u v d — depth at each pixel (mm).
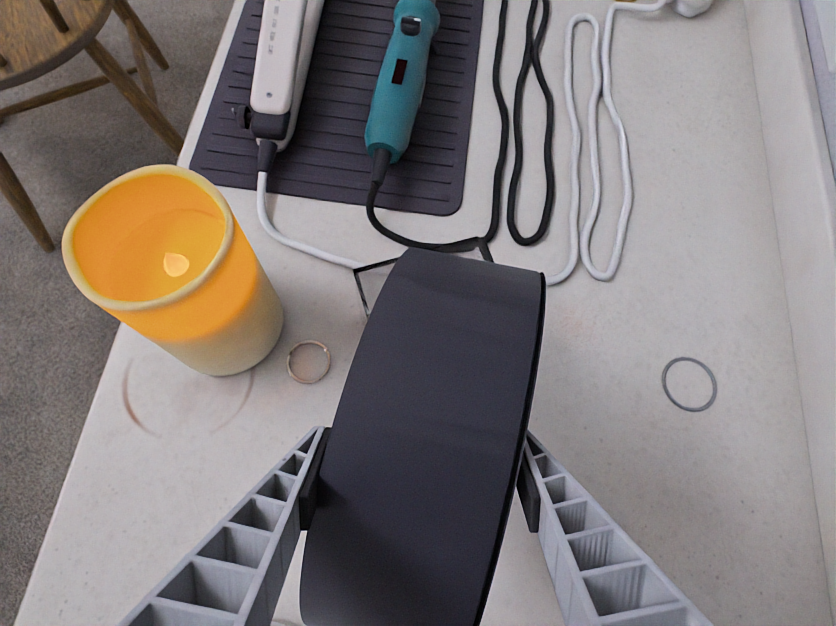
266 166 384
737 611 312
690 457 344
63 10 864
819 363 348
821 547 328
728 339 375
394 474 120
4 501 993
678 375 363
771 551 326
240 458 327
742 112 453
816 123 388
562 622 305
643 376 362
